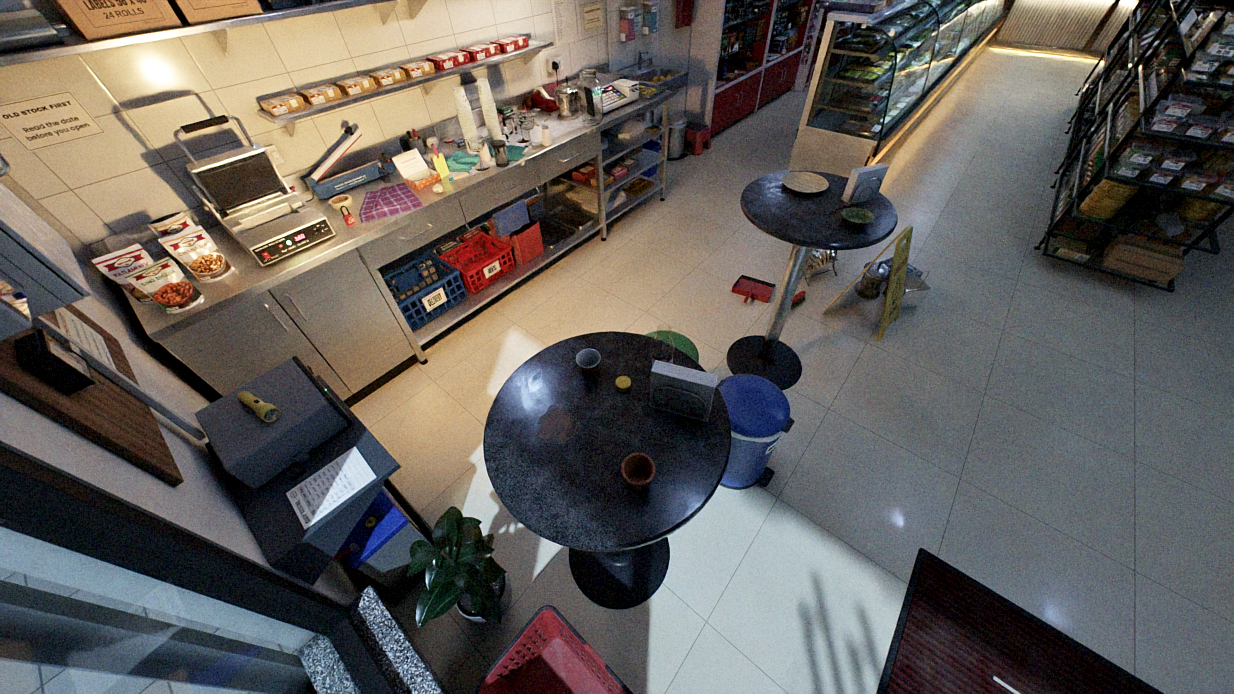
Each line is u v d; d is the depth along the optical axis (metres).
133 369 1.291
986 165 4.042
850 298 2.779
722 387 1.714
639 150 3.511
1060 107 5.033
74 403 0.811
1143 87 2.692
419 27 2.245
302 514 1.159
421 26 2.250
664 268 3.064
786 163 4.197
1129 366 2.323
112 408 0.930
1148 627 1.509
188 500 0.964
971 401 2.196
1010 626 1.519
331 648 1.270
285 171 2.077
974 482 1.897
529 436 0.998
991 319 2.606
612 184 3.147
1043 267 2.944
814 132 3.557
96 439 0.812
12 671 1.517
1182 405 2.141
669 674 1.460
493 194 2.301
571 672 1.386
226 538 0.984
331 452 1.289
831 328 2.594
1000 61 6.418
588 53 3.175
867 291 2.753
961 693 1.396
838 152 3.525
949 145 4.379
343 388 2.147
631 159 3.339
